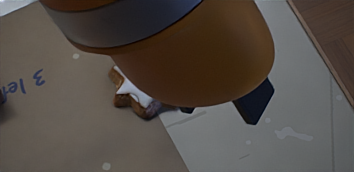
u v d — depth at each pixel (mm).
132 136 741
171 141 737
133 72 402
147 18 354
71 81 768
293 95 753
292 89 756
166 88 399
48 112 755
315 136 734
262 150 731
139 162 730
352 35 1683
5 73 774
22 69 775
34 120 752
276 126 740
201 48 377
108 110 753
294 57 770
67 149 738
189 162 729
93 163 731
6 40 790
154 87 403
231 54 382
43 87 766
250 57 387
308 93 753
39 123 750
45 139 743
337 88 754
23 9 805
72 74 771
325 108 746
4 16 802
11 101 761
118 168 728
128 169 727
